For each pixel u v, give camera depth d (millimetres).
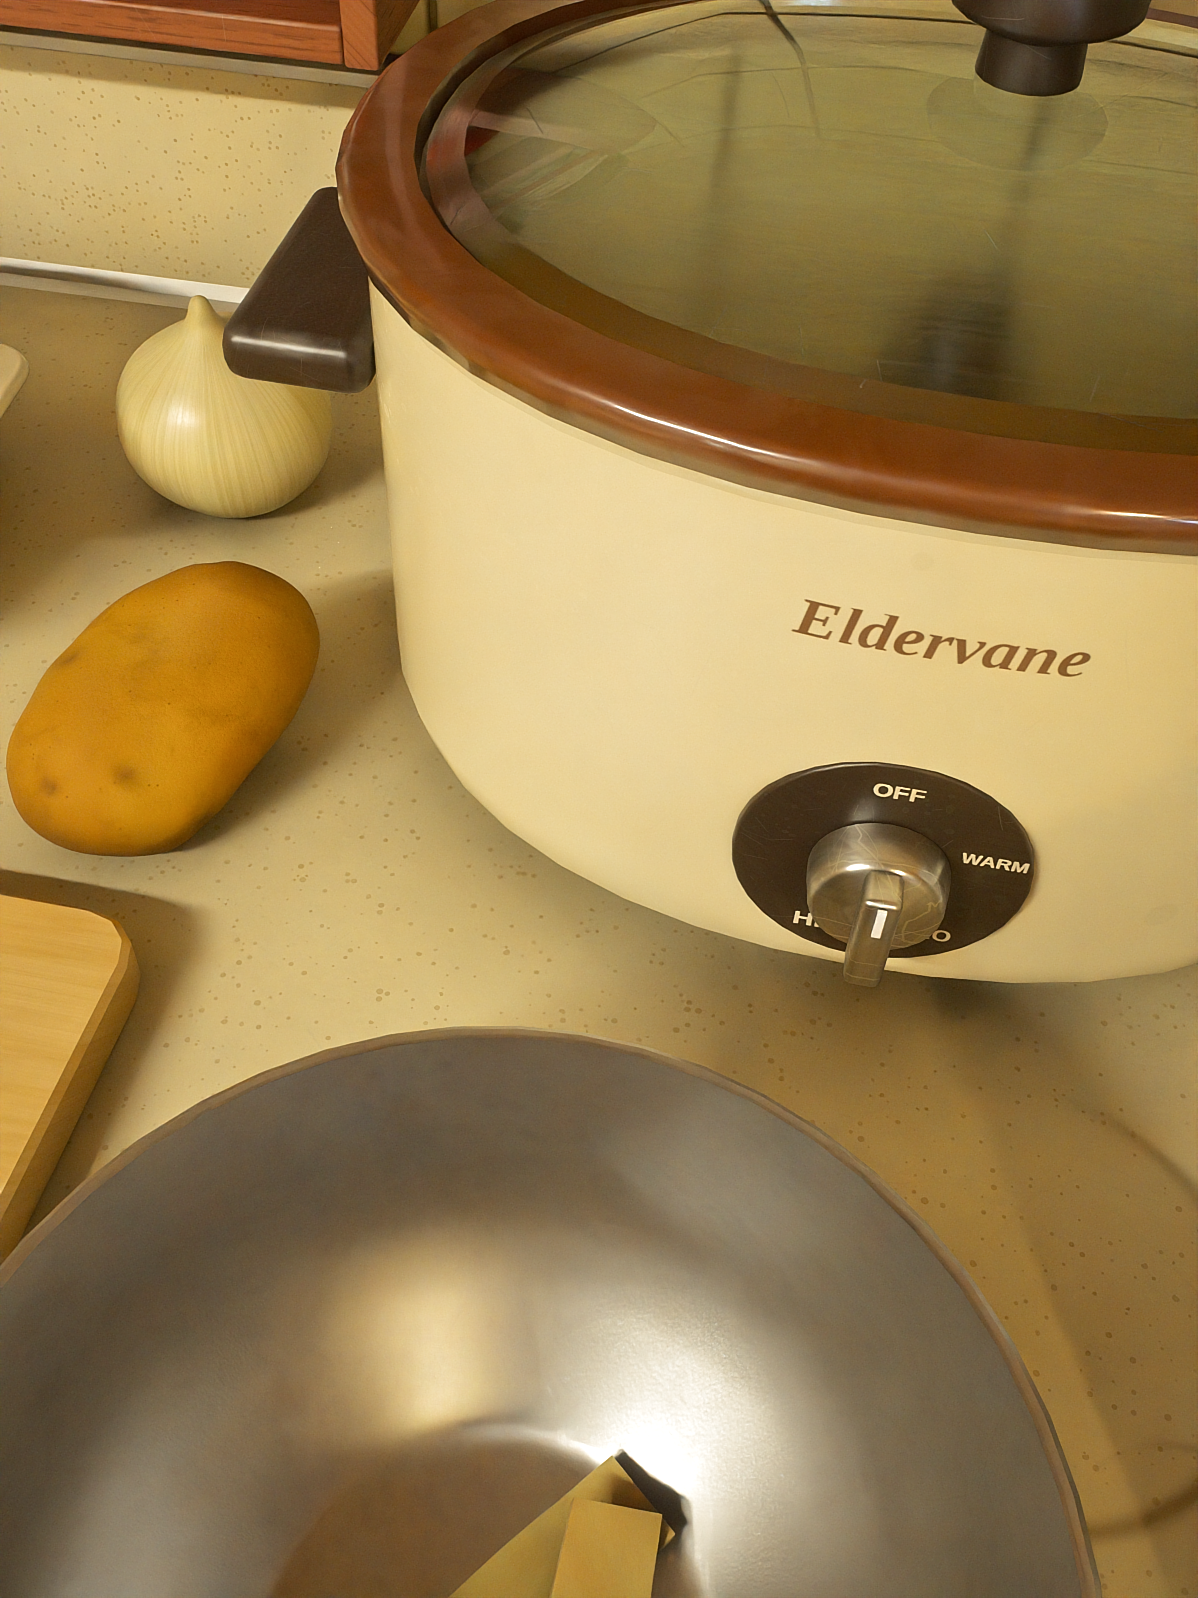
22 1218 360
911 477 282
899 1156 386
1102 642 308
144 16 491
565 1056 304
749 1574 311
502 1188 328
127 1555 295
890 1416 296
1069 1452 339
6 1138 360
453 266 323
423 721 440
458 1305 334
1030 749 332
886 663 321
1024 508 280
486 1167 325
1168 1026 415
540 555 342
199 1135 291
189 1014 406
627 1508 315
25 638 500
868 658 321
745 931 403
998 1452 267
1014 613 305
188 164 597
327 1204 319
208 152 592
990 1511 269
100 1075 393
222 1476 312
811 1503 308
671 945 427
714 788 364
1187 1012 418
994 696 322
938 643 314
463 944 424
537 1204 329
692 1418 325
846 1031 410
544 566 343
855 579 307
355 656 500
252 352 391
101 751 412
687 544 316
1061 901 371
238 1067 396
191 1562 304
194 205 609
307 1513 321
